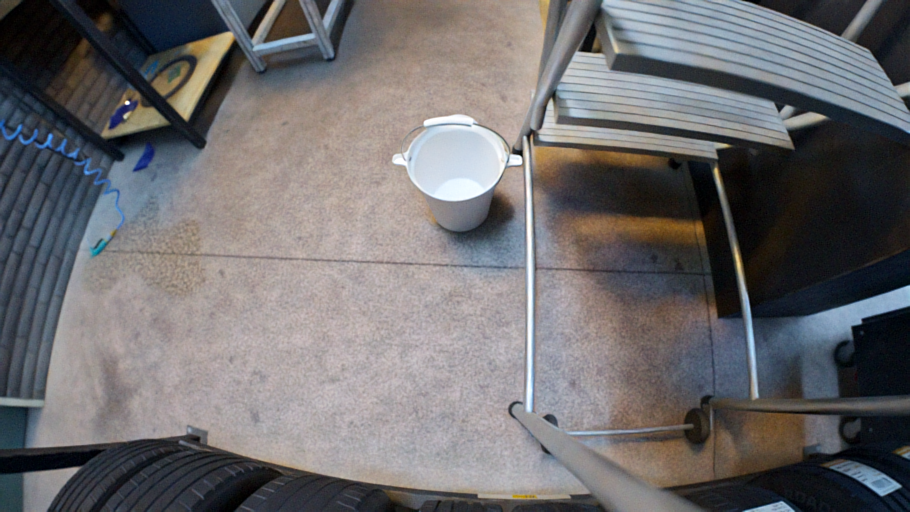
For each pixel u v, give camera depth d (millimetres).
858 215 423
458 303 954
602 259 972
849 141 427
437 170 993
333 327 949
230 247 1056
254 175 1149
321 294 983
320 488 501
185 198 1144
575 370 874
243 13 1273
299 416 867
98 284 1047
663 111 554
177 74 1205
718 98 565
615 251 978
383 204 1071
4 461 284
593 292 942
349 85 1268
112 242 1109
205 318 976
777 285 650
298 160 1155
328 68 1318
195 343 949
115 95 1203
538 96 600
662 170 1064
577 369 875
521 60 1264
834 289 551
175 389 900
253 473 547
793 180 594
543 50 528
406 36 1357
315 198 1095
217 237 1073
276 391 893
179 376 914
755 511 399
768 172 677
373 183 1099
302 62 1351
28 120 785
